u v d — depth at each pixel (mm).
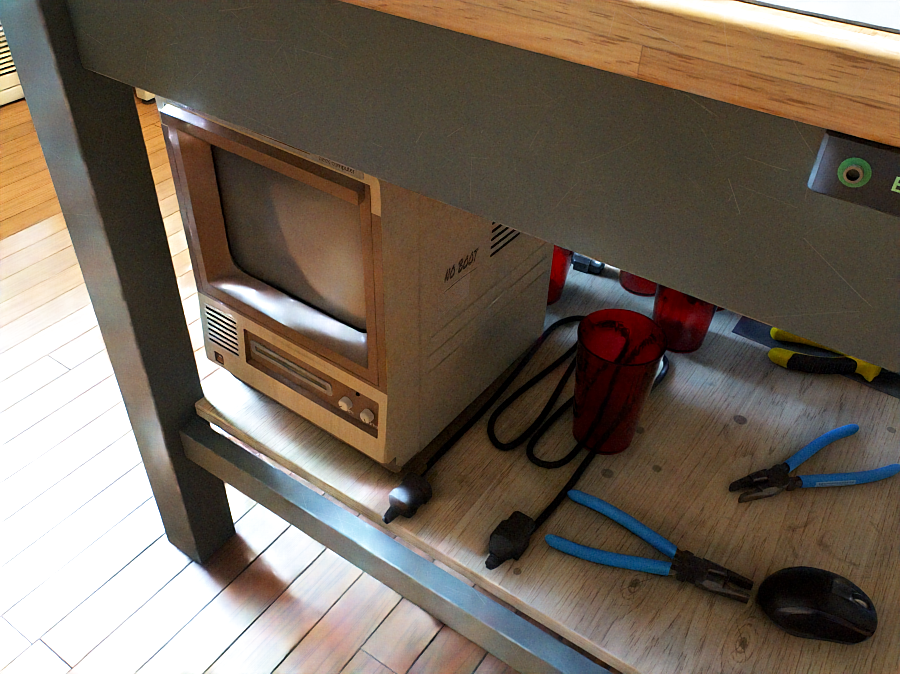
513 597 693
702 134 355
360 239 647
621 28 305
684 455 821
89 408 1186
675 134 362
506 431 841
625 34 305
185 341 813
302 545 1010
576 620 674
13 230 1550
